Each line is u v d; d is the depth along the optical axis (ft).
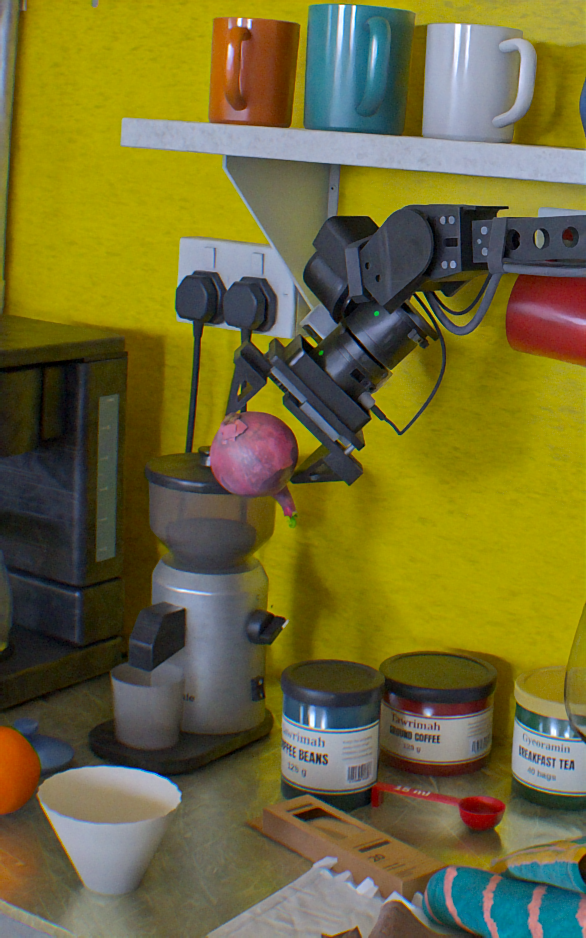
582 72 4.710
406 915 3.335
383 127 4.510
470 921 3.356
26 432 4.649
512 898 3.322
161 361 5.388
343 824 3.949
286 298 5.030
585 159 3.990
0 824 3.804
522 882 3.449
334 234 4.289
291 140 4.356
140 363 5.428
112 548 5.024
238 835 3.946
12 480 4.998
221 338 5.276
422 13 4.931
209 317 5.079
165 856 3.765
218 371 5.285
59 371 4.844
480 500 4.878
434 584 4.953
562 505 4.762
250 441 4.142
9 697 4.581
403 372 4.982
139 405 5.434
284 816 3.922
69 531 4.897
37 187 5.619
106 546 4.996
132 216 5.429
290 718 4.192
